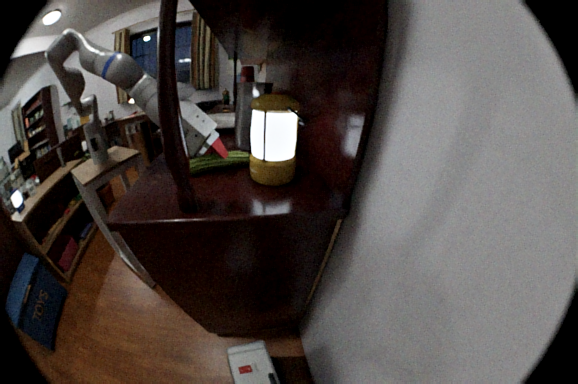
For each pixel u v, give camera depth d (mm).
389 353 183
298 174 397
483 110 82
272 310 547
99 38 1248
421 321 146
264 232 310
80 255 816
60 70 142
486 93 74
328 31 269
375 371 200
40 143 1405
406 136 184
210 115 877
